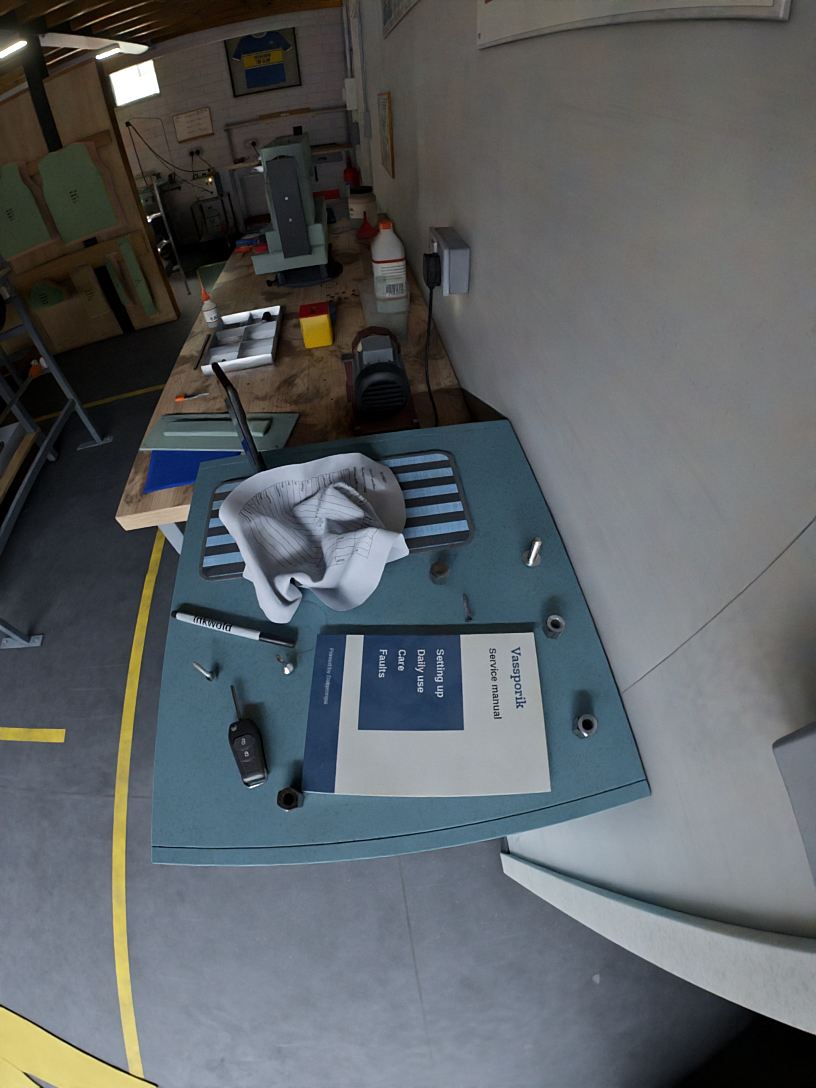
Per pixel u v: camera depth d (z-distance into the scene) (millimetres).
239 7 2135
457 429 597
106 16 1419
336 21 2813
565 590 444
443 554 476
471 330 729
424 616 433
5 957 732
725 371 202
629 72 182
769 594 193
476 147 493
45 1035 591
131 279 2729
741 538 211
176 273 3879
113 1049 627
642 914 299
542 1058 683
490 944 906
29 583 1640
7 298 1413
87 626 1513
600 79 212
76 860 995
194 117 3354
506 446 575
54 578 1654
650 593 315
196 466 779
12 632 1366
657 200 212
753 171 137
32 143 1693
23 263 2332
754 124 123
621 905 342
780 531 182
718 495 226
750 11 83
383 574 464
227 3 2067
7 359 2446
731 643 225
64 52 1788
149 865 1018
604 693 377
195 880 1004
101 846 1035
